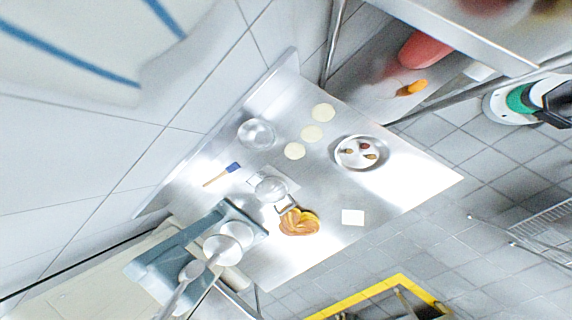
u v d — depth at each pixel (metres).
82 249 0.426
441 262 1.089
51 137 0.165
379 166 0.356
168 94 0.214
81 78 0.098
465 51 0.214
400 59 0.529
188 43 0.178
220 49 0.210
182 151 0.354
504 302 1.036
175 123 0.268
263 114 0.425
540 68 0.184
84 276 0.343
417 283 1.139
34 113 0.142
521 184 0.945
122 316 0.326
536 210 0.945
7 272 0.298
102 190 0.285
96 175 0.247
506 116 0.888
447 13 0.196
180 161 0.385
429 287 1.125
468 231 1.033
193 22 0.113
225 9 0.175
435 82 0.528
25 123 0.143
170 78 0.198
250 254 0.486
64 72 0.091
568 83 0.742
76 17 0.082
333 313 1.309
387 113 0.569
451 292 1.098
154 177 0.366
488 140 0.955
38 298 0.288
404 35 0.531
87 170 0.229
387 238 1.147
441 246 1.077
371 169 0.362
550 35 0.179
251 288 1.458
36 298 0.287
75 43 0.090
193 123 0.299
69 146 0.185
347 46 0.482
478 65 0.647
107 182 0.277
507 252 1.000
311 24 0.290
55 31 0.082
